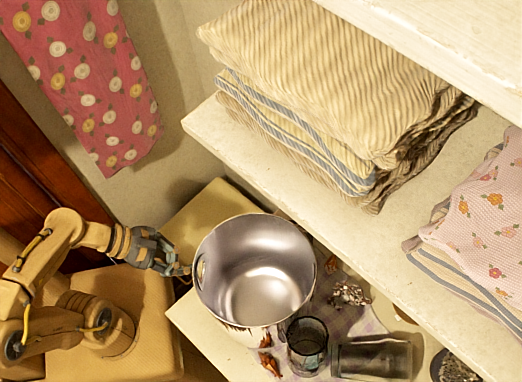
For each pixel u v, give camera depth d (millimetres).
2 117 800
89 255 1392
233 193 1374
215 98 549
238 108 535
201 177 1416
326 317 938
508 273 381
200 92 1142
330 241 516
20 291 641
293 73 413
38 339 689
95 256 1417
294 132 474
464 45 216
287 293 960
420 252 437
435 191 519
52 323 732
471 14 222
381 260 501
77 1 678
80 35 720
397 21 227
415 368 885
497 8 221
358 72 403
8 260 856
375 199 498
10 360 635
